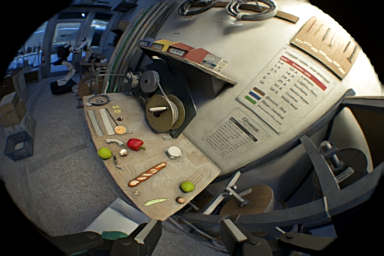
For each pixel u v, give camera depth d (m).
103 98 0.741
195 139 0.798
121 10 0.713
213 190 0.872
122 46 0.746
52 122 0.906
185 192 0.506
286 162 0.446
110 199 0.782
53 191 0.435
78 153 0.939
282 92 0.372
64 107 1.183
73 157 0.865
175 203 0.435
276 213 0.123
